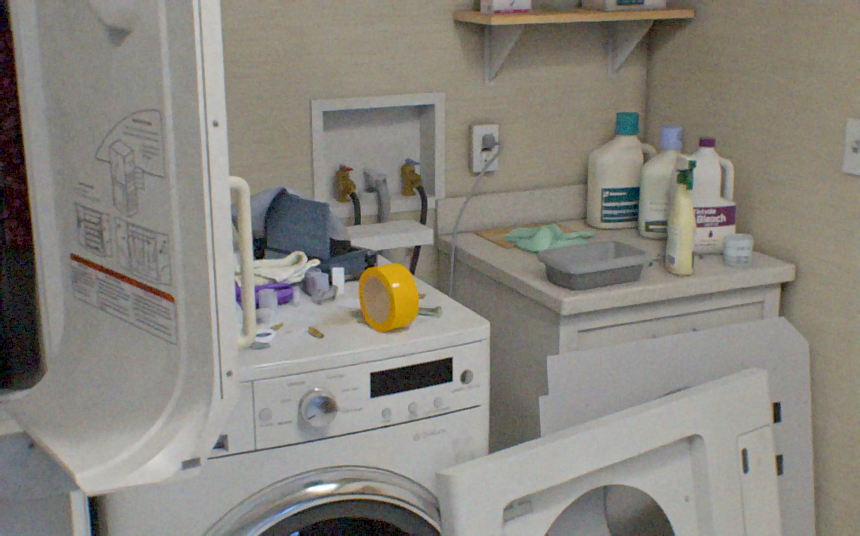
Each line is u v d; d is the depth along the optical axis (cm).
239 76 264.6
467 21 276.3
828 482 266.2
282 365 189.3
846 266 253.0
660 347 246.5
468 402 207.8
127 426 146.7
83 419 153.1
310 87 272.3
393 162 295.7
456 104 289.2
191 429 141.0
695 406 233.8
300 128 273.8
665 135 284.7
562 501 219.3
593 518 243.2
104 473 140.2
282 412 191.2
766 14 266.2
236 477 191.0
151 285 146.2
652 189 286.2
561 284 250.0
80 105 151.5
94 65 146.5
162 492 187.1
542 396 235.5
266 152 271.7
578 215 310.5
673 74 300.1
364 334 201.9
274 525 190.5
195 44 128.9
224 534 188.8
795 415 263.6
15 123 164.7
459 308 216.0
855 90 244.6
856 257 250.0
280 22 265.5
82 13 146.2
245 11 261.5
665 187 285.7
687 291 255.1
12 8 155.9
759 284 263.4
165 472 139.6
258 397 188.9
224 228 135.9
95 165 151.5
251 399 188.4
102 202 152.0
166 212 139.8
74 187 157.4
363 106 278.5
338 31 271.7
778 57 264.3
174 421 142.8
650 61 308.4
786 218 268.3
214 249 135.6
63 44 151.8
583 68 301.9
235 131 267.4
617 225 299.1
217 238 135.7
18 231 172.1
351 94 277.0
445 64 285.3
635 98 310.9
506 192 300.2
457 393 206.1
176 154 136.5
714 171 270.1
